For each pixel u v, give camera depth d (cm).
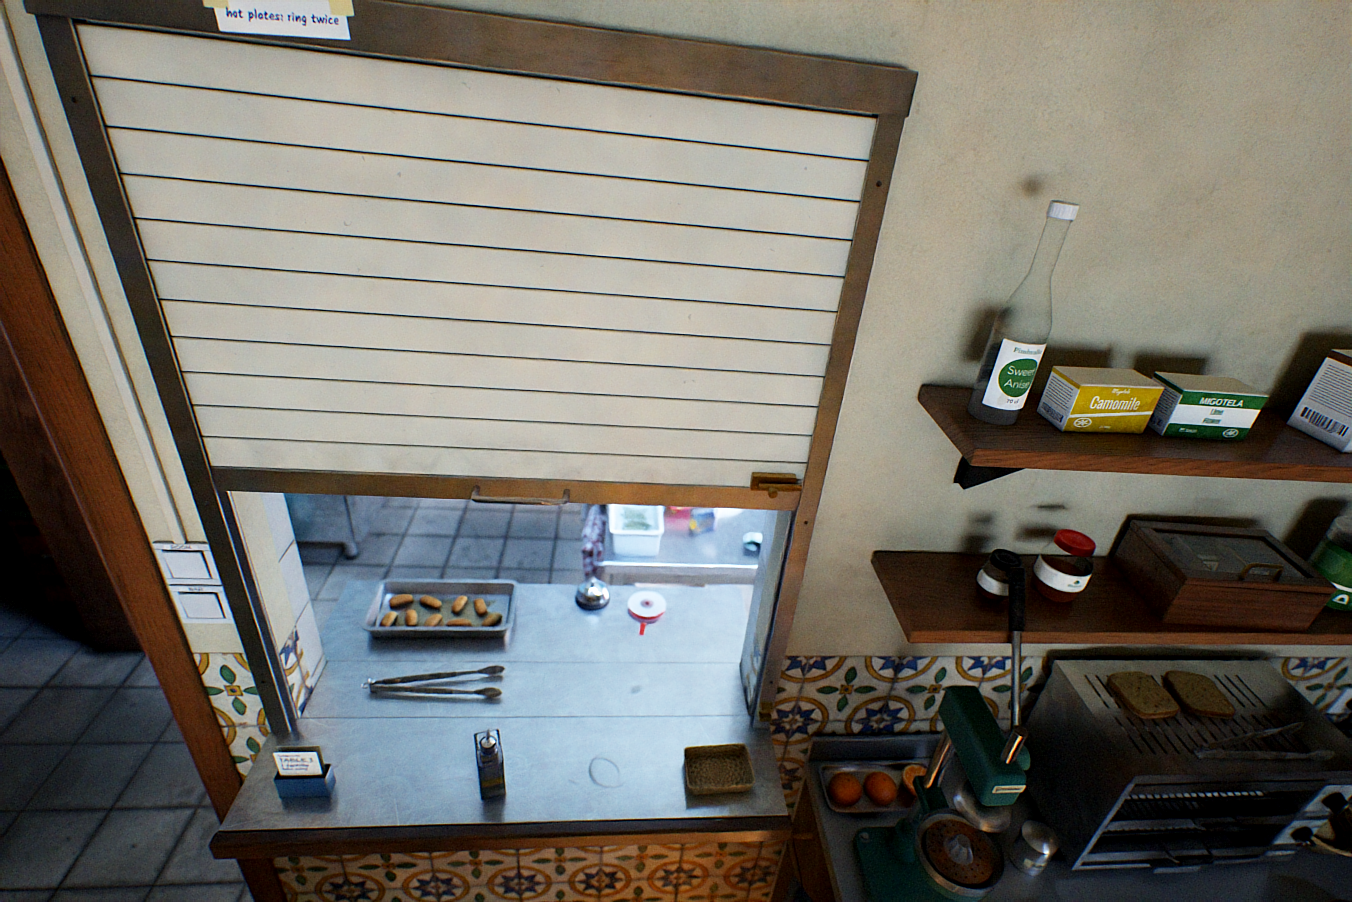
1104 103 92.4
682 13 82.4
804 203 92.9
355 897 171.2
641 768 135.7
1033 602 120.7
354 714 138.9
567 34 78.2
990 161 94.8
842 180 91.8
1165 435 104.5
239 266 90.3
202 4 73.6
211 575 117.1
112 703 252.2
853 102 84.8
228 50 77.9
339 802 123.1
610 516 229.0
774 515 133.9
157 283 90.0
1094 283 105.7
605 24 82.2
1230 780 126.1
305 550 334.8
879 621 139.0
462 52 78.1
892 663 145.9
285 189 86.1
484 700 145.4
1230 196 100.7
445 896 174.9
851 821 144.6
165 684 127.5
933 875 113.2
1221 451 102.0
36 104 80.7
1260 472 100.9
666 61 80.6
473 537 357.7
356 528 318.6
